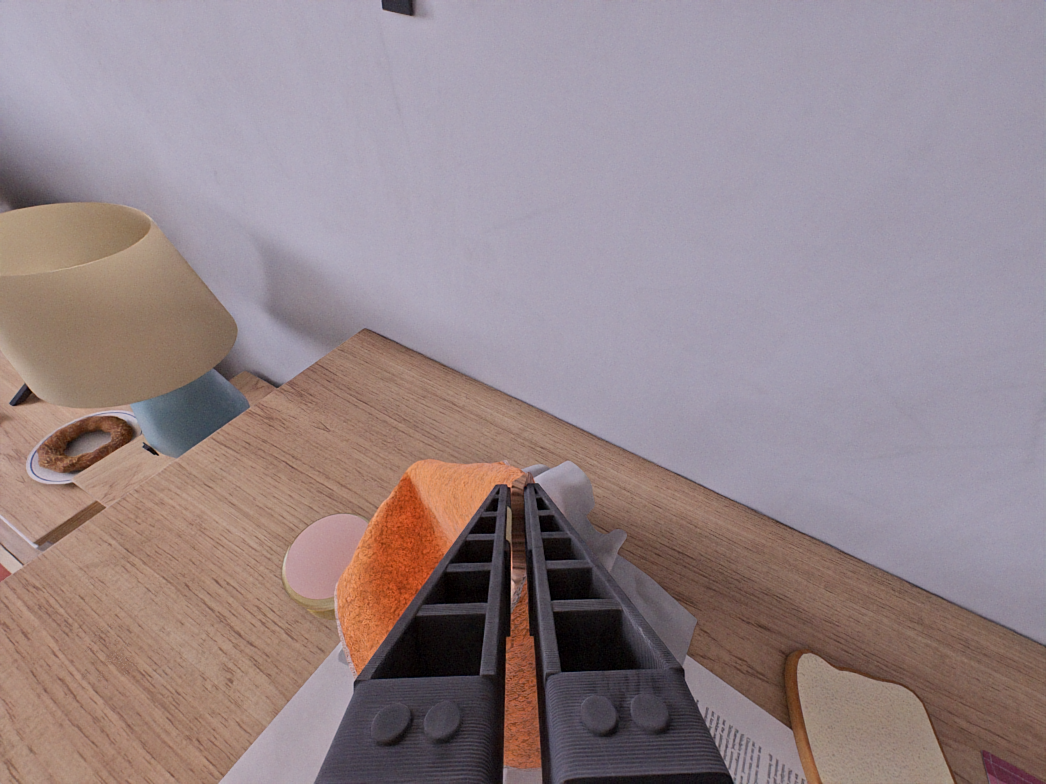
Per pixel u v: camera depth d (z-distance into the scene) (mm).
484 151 333
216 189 545
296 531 367
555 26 258
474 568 76
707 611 361
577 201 322
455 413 489
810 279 280
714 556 399
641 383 409
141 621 305
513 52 278
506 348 472
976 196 218
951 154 212
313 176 443
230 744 265
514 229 366
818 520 413
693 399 391
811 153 238
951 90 199
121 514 358
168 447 651
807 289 284
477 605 65
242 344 856
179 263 530
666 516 424
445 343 521
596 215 322
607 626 64
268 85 394
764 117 238
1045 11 174
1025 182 206
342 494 397
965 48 189
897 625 373
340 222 470
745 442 394
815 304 288
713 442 414
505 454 455
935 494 336
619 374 416
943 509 341
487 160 336
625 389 425
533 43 269
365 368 524
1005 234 222
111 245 569
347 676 297
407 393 502
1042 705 340
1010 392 266
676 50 238
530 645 131
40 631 294
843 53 208
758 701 317
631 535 404
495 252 392
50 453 774
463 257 415
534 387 493
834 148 232
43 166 762
